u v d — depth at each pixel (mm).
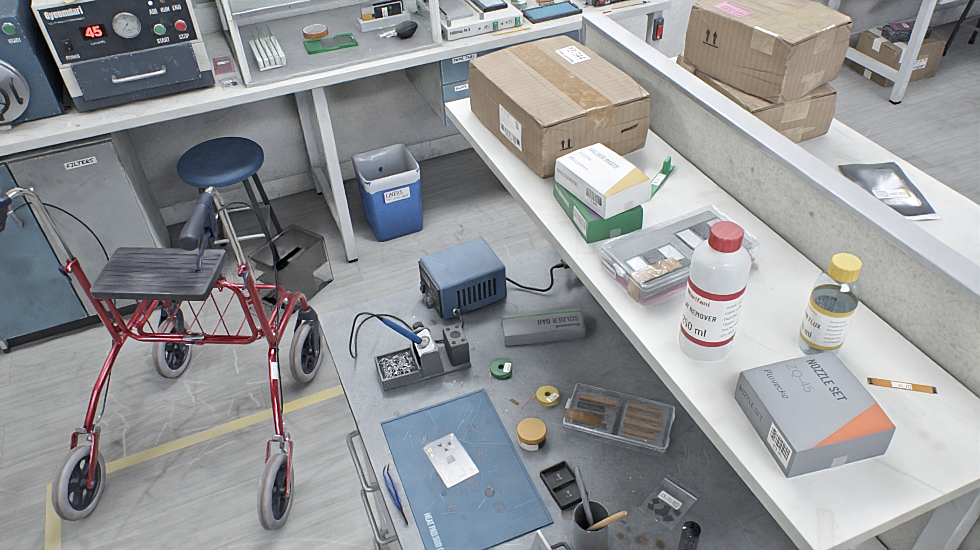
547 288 1582
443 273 1512
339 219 2804
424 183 3348
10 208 2302
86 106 2286
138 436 2343
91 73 2223
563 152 1163
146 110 2309
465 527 1184
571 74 1230
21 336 2661
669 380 871
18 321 2574
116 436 2348
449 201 3233
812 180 963
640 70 1271
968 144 3380
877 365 865
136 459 2277
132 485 2208
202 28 2727
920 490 741
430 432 1327
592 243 1058
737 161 1099
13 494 2205
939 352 860
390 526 1625
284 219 3187
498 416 1345
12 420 2417
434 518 1198
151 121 2302
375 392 1407
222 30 2760
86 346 2658
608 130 1176
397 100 3278
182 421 2380
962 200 1127
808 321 856
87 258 2536
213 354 2598
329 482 2182
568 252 1046
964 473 754
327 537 2050
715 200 1123
